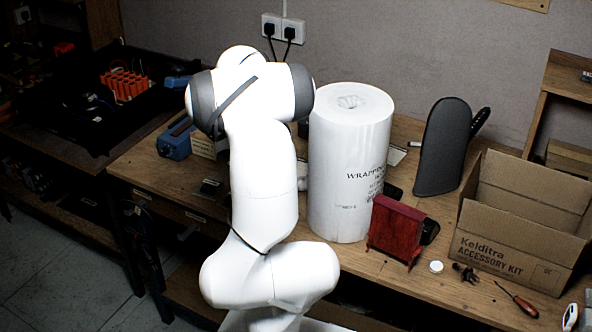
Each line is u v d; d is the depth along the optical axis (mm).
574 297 1276
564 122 1685
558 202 1379
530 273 1275
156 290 2074
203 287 908
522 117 1753
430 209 1550
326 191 1344
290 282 910
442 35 1738
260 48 2134
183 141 1682
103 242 2196
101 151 1825
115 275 2409
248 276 884
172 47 2365
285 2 1940
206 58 2303
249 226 852
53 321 2174
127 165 1691
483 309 1253
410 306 1914
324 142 1263
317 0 1892
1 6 2856
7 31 2694
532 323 1215
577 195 1340
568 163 1573
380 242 1358
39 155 2578
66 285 2343
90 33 2264
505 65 1686
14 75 2262
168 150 1688
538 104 1508
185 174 1660
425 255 1401
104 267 2446
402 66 1875
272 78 850
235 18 2110
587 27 1486
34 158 2554
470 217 1277
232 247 887
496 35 1647
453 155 1510
